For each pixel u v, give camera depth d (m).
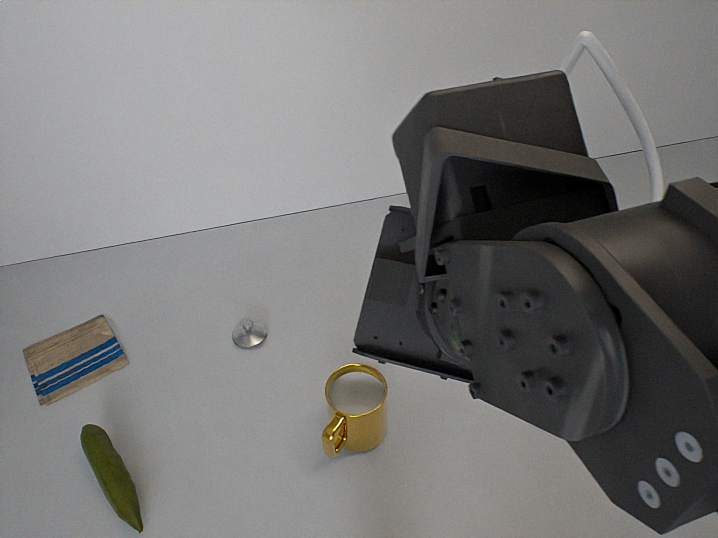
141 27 0.828
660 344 0.103
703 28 1.111
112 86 0.871
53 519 0.641
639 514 0.122
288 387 0.779
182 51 0.866
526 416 0.151
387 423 0.707
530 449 0.690
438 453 0.690
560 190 0.193
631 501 0.124
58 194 0.963
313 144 1.038
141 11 0.814
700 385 0.096
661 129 1.260
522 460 0.678
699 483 0.102
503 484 0.655
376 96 1.009
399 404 0.750
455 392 0.762
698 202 0.124
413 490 0.653
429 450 0.694
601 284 0.116
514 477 0.661
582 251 0.120
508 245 0.139
